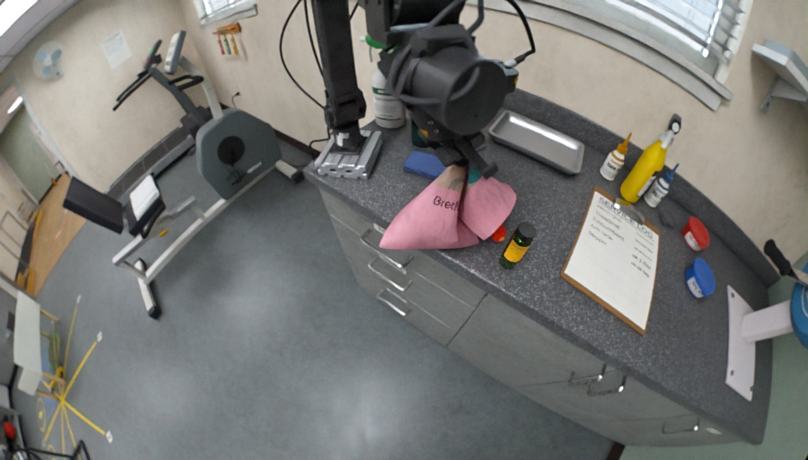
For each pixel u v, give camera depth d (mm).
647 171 427
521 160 598
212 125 1241
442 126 253
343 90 423
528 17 517
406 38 164
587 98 574
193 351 1058
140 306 1182
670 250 418
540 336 466
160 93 2054
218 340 1115
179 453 672
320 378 1038
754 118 188
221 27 1417
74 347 835
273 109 1884
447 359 1088
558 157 603
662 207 500
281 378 1026
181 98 1783
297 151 2043
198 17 1556
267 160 1713
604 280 392
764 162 205
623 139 551
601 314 358
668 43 333
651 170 417
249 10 1117
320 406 957
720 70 234
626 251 424
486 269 428
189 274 1355
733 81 200
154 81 1898
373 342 1148
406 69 173
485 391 983
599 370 399
